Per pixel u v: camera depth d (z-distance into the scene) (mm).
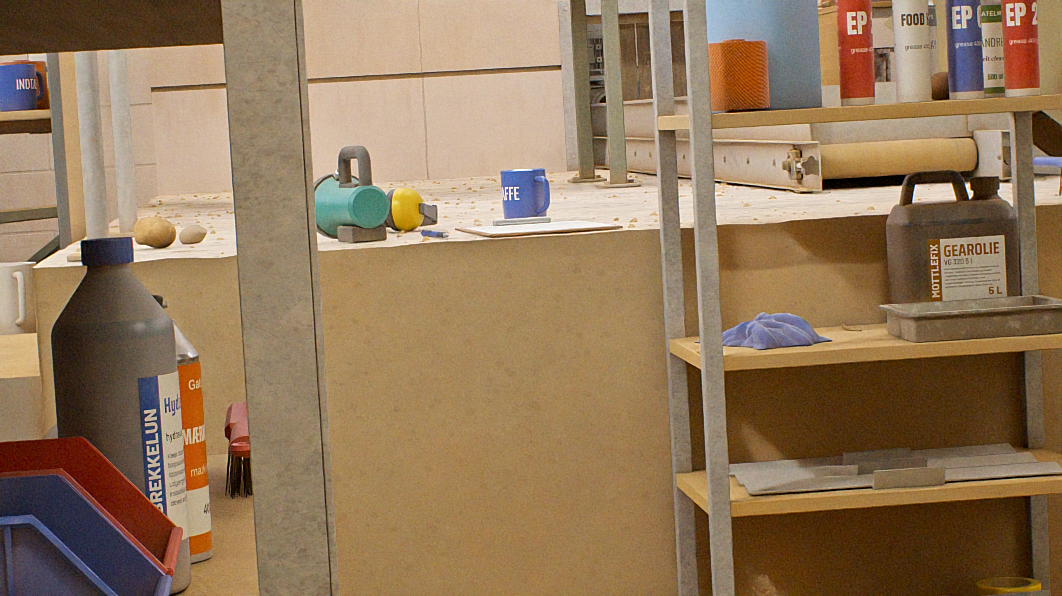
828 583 4019
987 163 5111
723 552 3613
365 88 8079
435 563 3950
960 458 3824
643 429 3967
